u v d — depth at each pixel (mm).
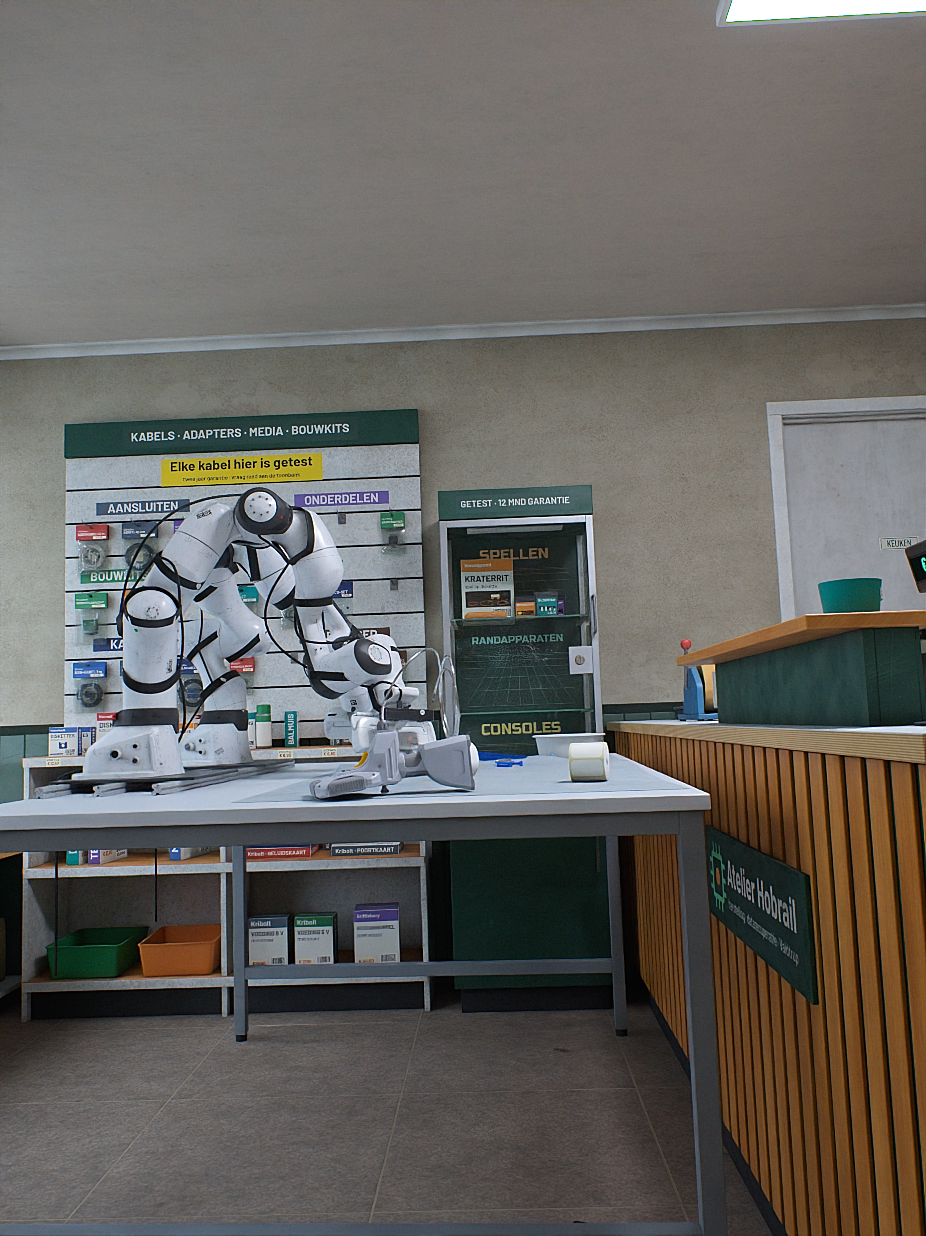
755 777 1681
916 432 3741
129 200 2787
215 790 1894
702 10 2112
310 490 3696
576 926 3139
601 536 3680
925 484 3720
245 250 3104
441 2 2061
